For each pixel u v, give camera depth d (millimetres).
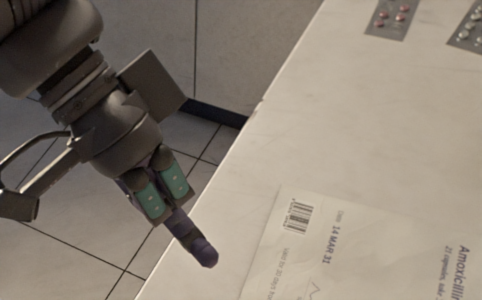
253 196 535
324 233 504
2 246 1663
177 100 306
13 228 1692
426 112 561
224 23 1462
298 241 502
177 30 1557
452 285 463
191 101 1799
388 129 556
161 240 1603
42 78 280
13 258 1636
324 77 604
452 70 586
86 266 1590
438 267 473
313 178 537
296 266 490
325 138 560
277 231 510
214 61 1565
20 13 278
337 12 654
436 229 492
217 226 523
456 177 518
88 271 1581
